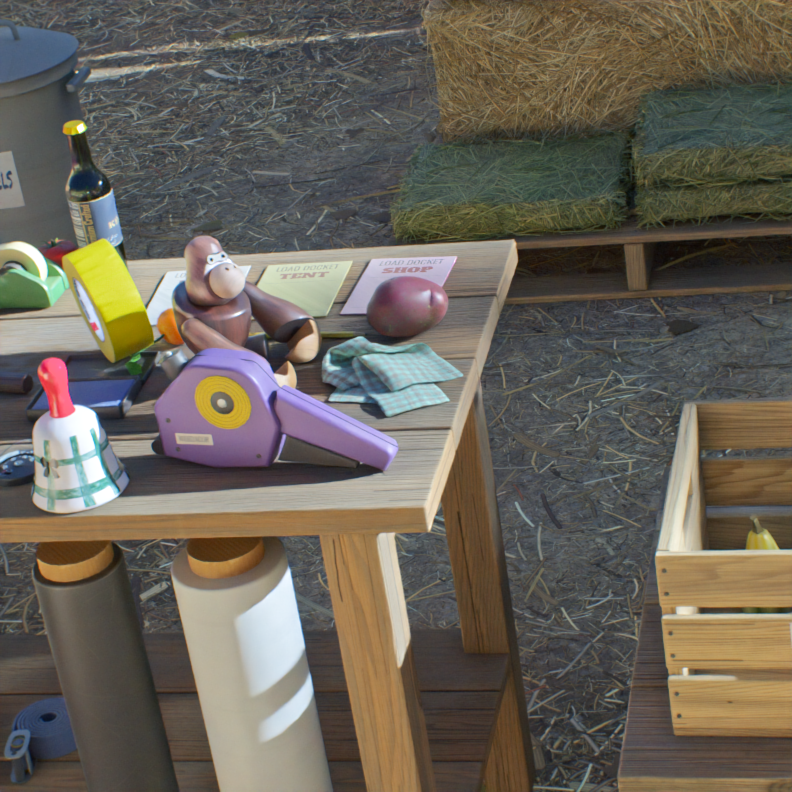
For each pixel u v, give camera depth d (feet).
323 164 16.542
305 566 11.212
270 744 7.424
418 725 7.158
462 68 14.574
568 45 14.348
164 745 7.752
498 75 14.555
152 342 7.639
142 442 7.167
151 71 19.300
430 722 8.492
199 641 7.272
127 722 7.570
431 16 14.453
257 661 7.267
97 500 6.792
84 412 6.806
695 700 6.914
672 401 12.261
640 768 6.893
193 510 6.698
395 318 7.464
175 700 8.889
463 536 8.613
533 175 13.851
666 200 13.301
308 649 9.087
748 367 12.501
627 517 11.186
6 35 14.583
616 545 10.955
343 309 7.875
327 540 6.750
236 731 7.403
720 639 6.781
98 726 7.557
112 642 7.422
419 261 8.171
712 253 13.990
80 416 6.781
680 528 6.945
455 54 14.528
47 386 6.719
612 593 10.560
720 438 7.592
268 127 17.494
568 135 14.358
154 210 16.158
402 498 6.576
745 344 12.770
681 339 12.953
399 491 6.618
